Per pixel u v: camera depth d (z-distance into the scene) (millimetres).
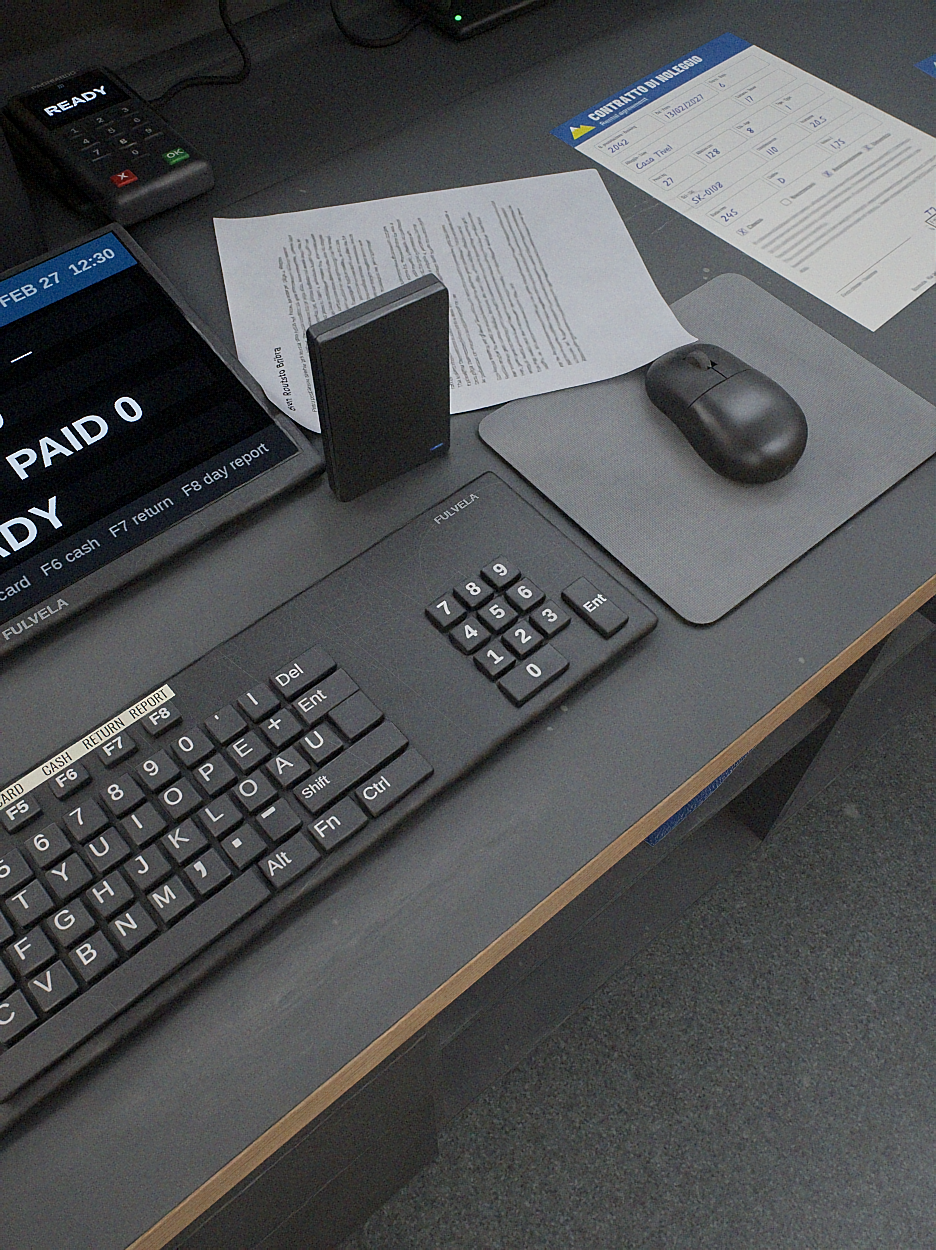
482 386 667
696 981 1329
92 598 564
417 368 570
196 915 466
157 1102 443
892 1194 1203
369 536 604
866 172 789
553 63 868
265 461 610
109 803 494
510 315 702
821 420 650
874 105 838
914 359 685
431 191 776
